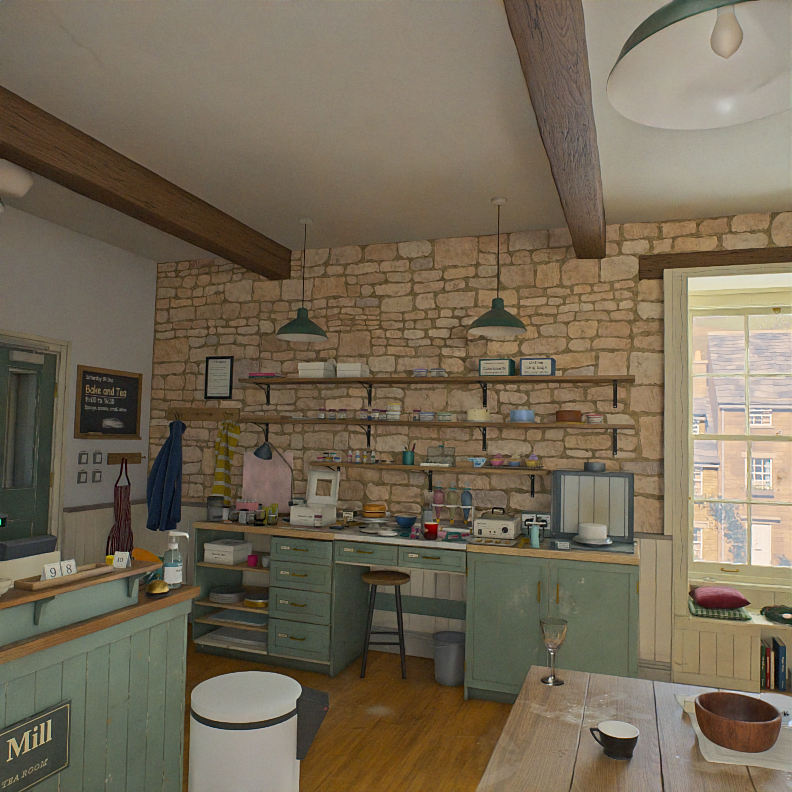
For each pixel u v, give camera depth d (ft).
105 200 11.152
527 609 11.856
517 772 4.457
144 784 7.236
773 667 12.295
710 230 13.282
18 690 5.719
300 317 13.929
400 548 12.742
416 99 9.017
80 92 8.971
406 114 9.449
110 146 10.700
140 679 7.196
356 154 10.849
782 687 12.185
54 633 5.994
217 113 9.532
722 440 13.993
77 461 15.433
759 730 4.702
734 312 14.204
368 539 12.940
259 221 14.400
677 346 13.149
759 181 11.434
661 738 5.007
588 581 11.525
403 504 15.175
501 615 12.009
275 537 13.701
